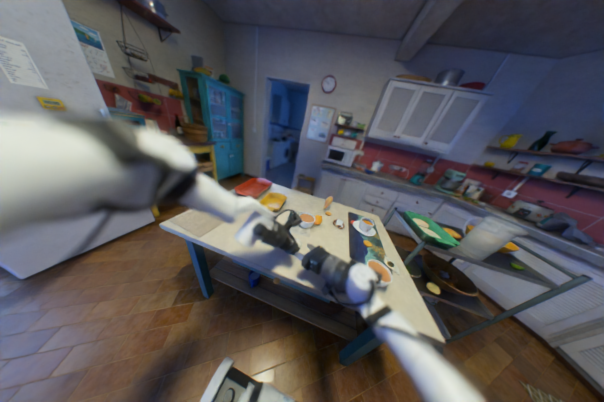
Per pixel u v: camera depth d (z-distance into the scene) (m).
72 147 0.116
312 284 0.488
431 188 1.965
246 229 0.354
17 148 0.090
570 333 1.049
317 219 0.786
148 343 0.731
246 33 2.057
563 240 1.076
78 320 0.749
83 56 0.793
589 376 0.940
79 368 0.623
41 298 0.792
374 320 0.302
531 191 1.525
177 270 1.085
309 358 0.806
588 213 1.247
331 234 0.768
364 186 2.035
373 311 0.333
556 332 1.096
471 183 1.914
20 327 0.687
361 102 2.034
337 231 0.805
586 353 0.964
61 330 0.707
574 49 1.287
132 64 1.366
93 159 0.125
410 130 1.771
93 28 1.115
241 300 0.995
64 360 0.632
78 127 0.126
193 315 0.868
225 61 2.297
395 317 0.268
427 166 2.140
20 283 0.829
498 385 0.864
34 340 0.662
